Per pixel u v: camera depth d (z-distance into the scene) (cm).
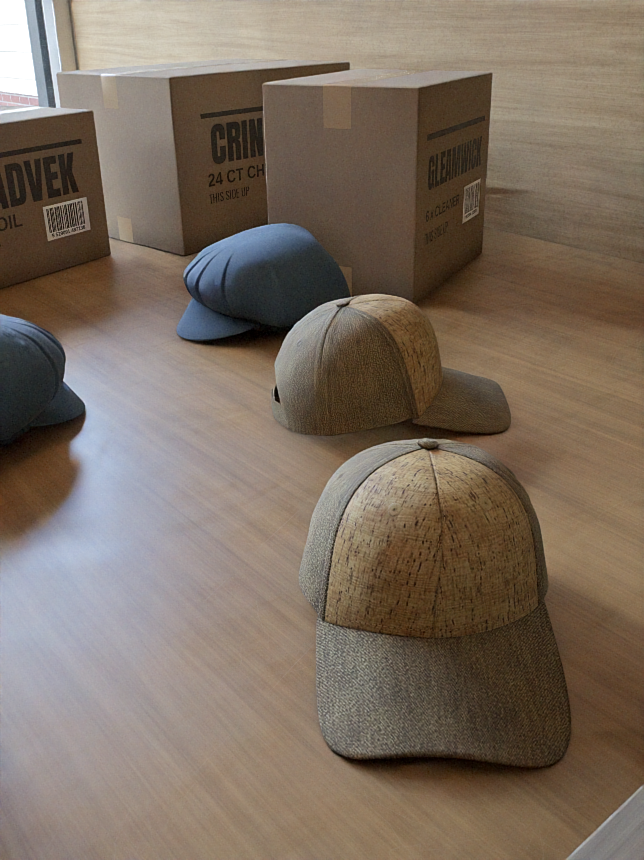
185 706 52.1
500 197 158.6
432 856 42.4
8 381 78.0
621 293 125.0
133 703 52.4
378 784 46.5
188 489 75.9
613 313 117.0
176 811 45.1
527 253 145.8
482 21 149.5
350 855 42.5
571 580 62.9
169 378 98.8
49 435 86.0
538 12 140.2
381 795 45.9
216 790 46.3
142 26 239.4
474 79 125.1
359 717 49.3
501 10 145.7
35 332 84.0
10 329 81.9
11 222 130.8
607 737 49.2
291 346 84.5
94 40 264.2
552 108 143.9
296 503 73.4
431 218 120.1
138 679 54.3
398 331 81.5
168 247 149.7
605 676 53.7
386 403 81.1
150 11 233.8
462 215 132.2
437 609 51.3
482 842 43.1
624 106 133.5
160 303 124.2
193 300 110.9
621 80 132.5
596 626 58.1
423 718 48.4
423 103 109.3
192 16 218.7
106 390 96.0
